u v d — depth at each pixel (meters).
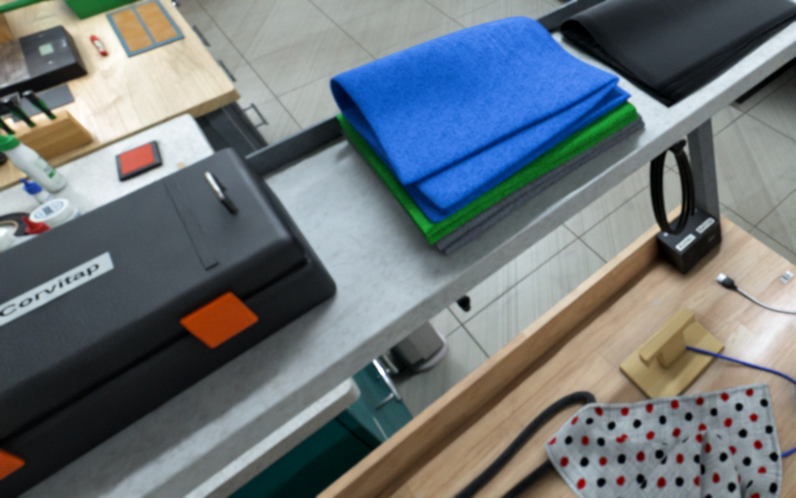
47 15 1.740
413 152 0.411
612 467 0.764
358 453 0.920
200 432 0.315
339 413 0.865
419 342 1.717
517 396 0.841
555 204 0.428
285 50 3.168
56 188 1.180
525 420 0.816
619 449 0.770
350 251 0.402
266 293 0.341
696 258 0.993
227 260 0.326
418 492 0.753
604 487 0.748
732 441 0.785
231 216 0.351
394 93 0.445
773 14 0.603
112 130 1.325
